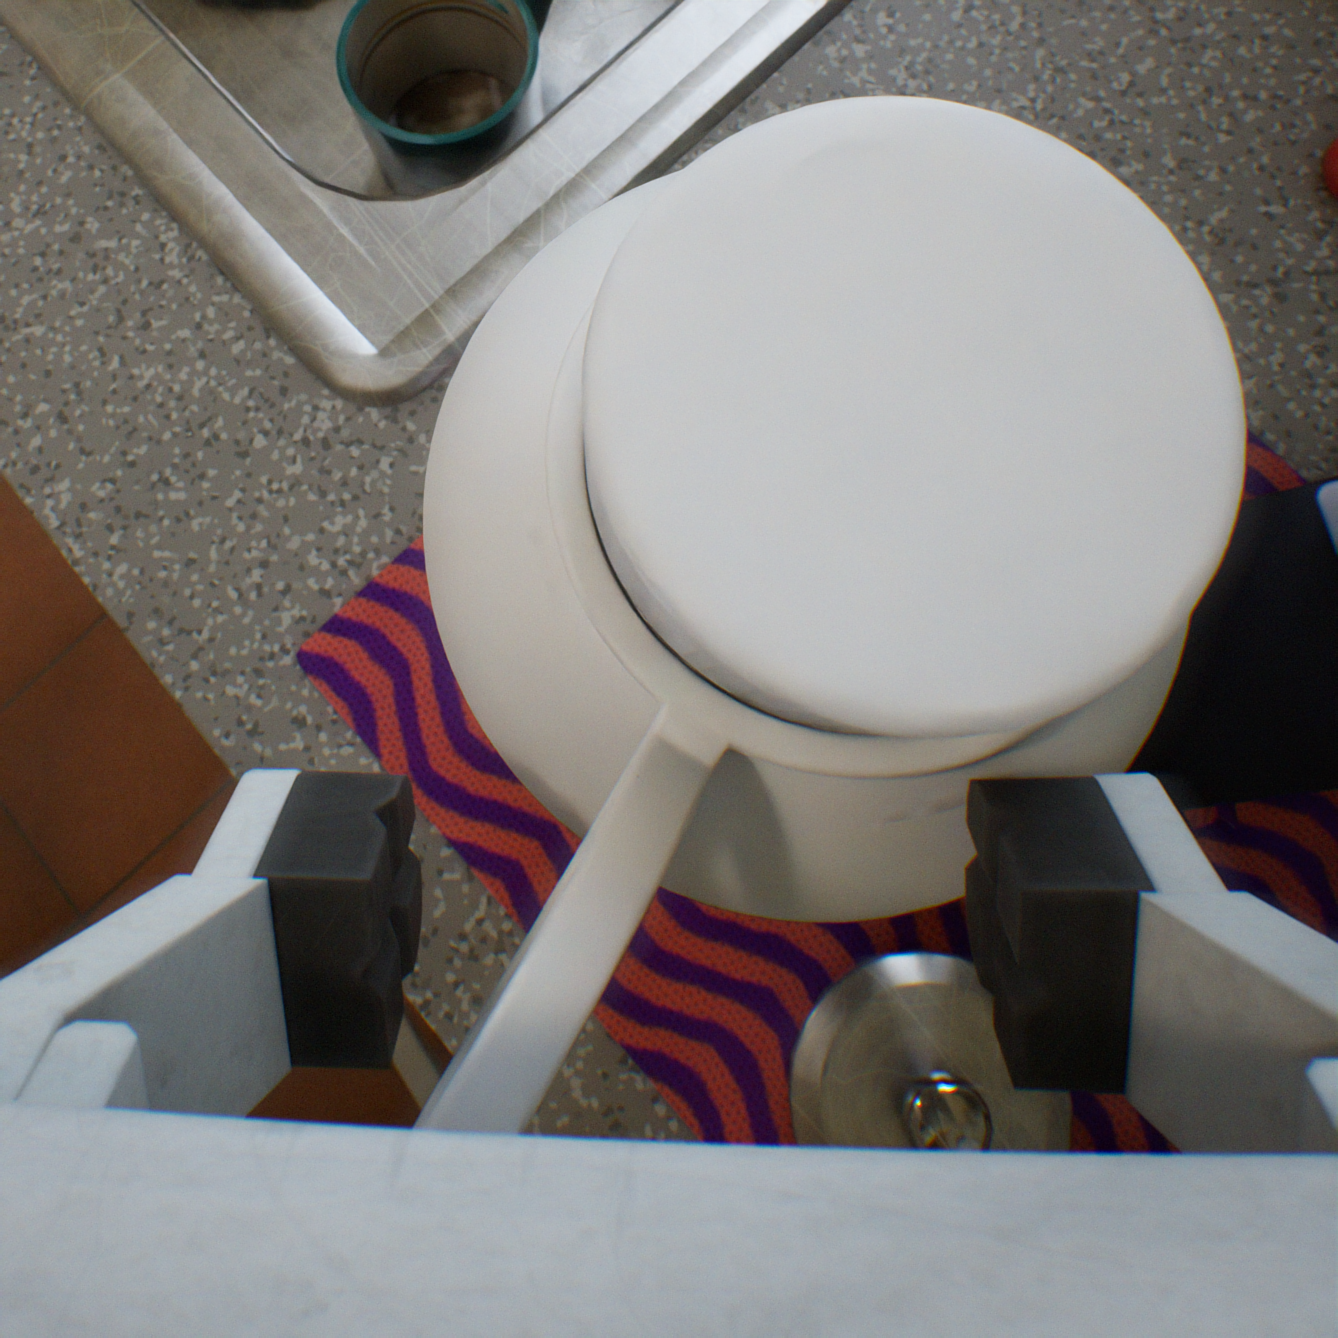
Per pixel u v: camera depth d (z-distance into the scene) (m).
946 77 0.405
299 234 0.408
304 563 0.377
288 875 0.102
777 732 0.108
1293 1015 0.080
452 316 0.392
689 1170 0.063
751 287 0.094
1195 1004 0.087
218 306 0.406
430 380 0.389
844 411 0.091
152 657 0.372
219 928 0.098
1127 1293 0.054
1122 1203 0.059
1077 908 0.093
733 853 0.120
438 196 0.408
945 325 0.092
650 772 0.104
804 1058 0.315
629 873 0.098
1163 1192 0.059
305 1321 0.056
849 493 0.089
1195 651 0.254
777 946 0.329
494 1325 0.056
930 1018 0.313
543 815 0.346
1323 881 0.319
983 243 0.093
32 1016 0.086
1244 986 0.083
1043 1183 0.061
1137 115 0.394
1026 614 0.085
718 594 0.087
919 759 0.106
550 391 0.128
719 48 0.414
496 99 0.601
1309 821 0.324
